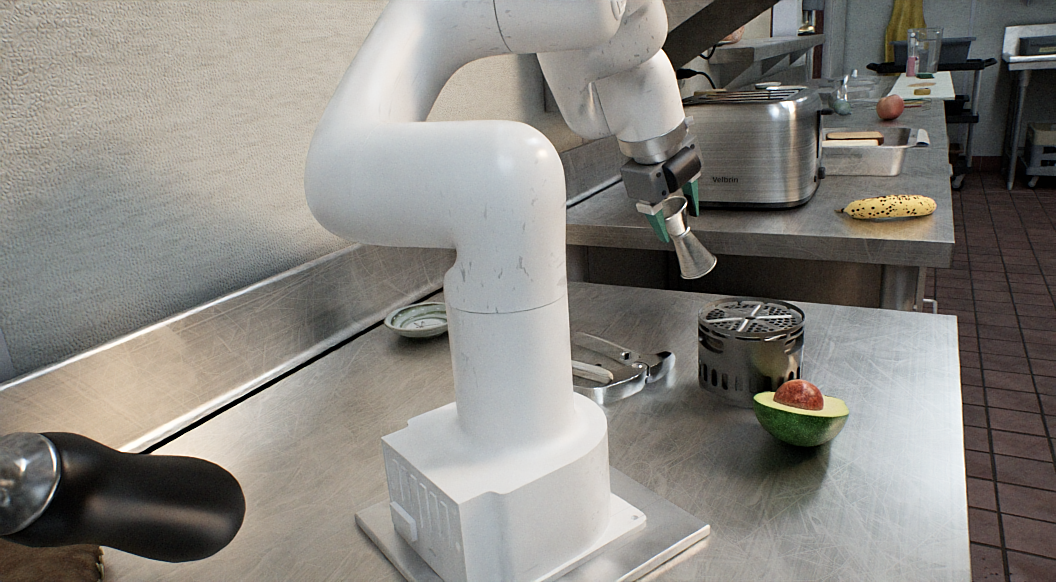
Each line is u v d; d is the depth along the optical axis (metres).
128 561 0.531
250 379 0.804
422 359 0.841
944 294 3.366
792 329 0.662
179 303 0.756
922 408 0.661
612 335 0.870
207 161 0.770
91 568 0.465
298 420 0.720
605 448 0.494
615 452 0.624
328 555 0.523
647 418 0.676
